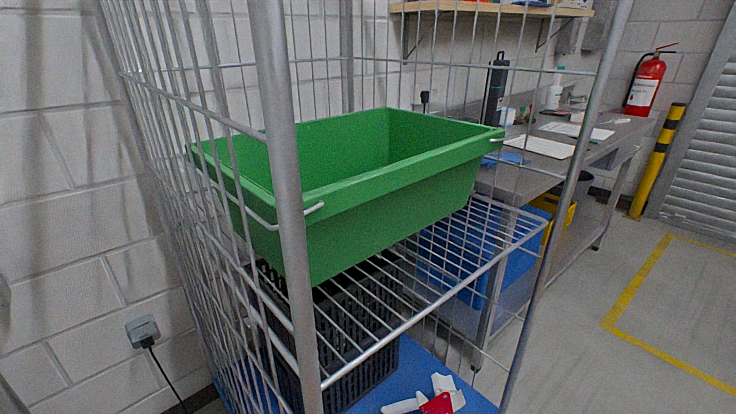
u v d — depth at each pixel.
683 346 1.628
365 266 1.239
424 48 1.504
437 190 0.739
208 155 0.644
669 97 2.519
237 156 0.775
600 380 1.475
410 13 1.343
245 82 1.058
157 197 0.938
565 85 2.607
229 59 1.005
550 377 1.490
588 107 0.684
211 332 0.945
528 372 1.513
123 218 0.971
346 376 1.098
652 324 1.751
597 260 2.242
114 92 0.858
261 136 0.281
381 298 1.061
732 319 1.775
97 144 0.873
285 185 0.267
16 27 0.716
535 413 1.351
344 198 0.520
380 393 1.226
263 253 0.660
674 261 2.222
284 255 0.301
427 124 0.934
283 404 0.531
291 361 0.472
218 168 0.414
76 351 1.013
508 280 1.684
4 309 0.868
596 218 2.740
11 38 0.716
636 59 2.596
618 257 2.268
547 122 1.880
